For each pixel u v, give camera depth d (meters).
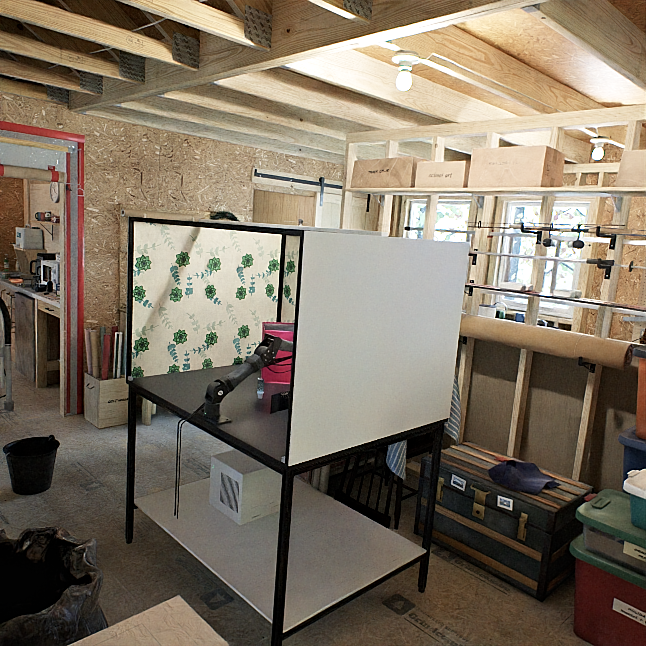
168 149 4.967
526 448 3.643
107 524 3.154
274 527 2.811
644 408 2.647
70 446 4.159
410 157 3.620
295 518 2.913
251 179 5.606
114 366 4.540
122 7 3.278
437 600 2.709
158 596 2.588
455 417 3.458
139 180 4.834
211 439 4.488
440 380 2.516
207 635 1.120
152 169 4.898
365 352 2.129
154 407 4.688
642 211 4.850
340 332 2.016
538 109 3.164
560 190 2.925
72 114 4.382
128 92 3.615
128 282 2.767
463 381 3.767
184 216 5.078
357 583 2.415
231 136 5.337
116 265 4.822
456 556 3.094
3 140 4.083
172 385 2.800
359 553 2.641
